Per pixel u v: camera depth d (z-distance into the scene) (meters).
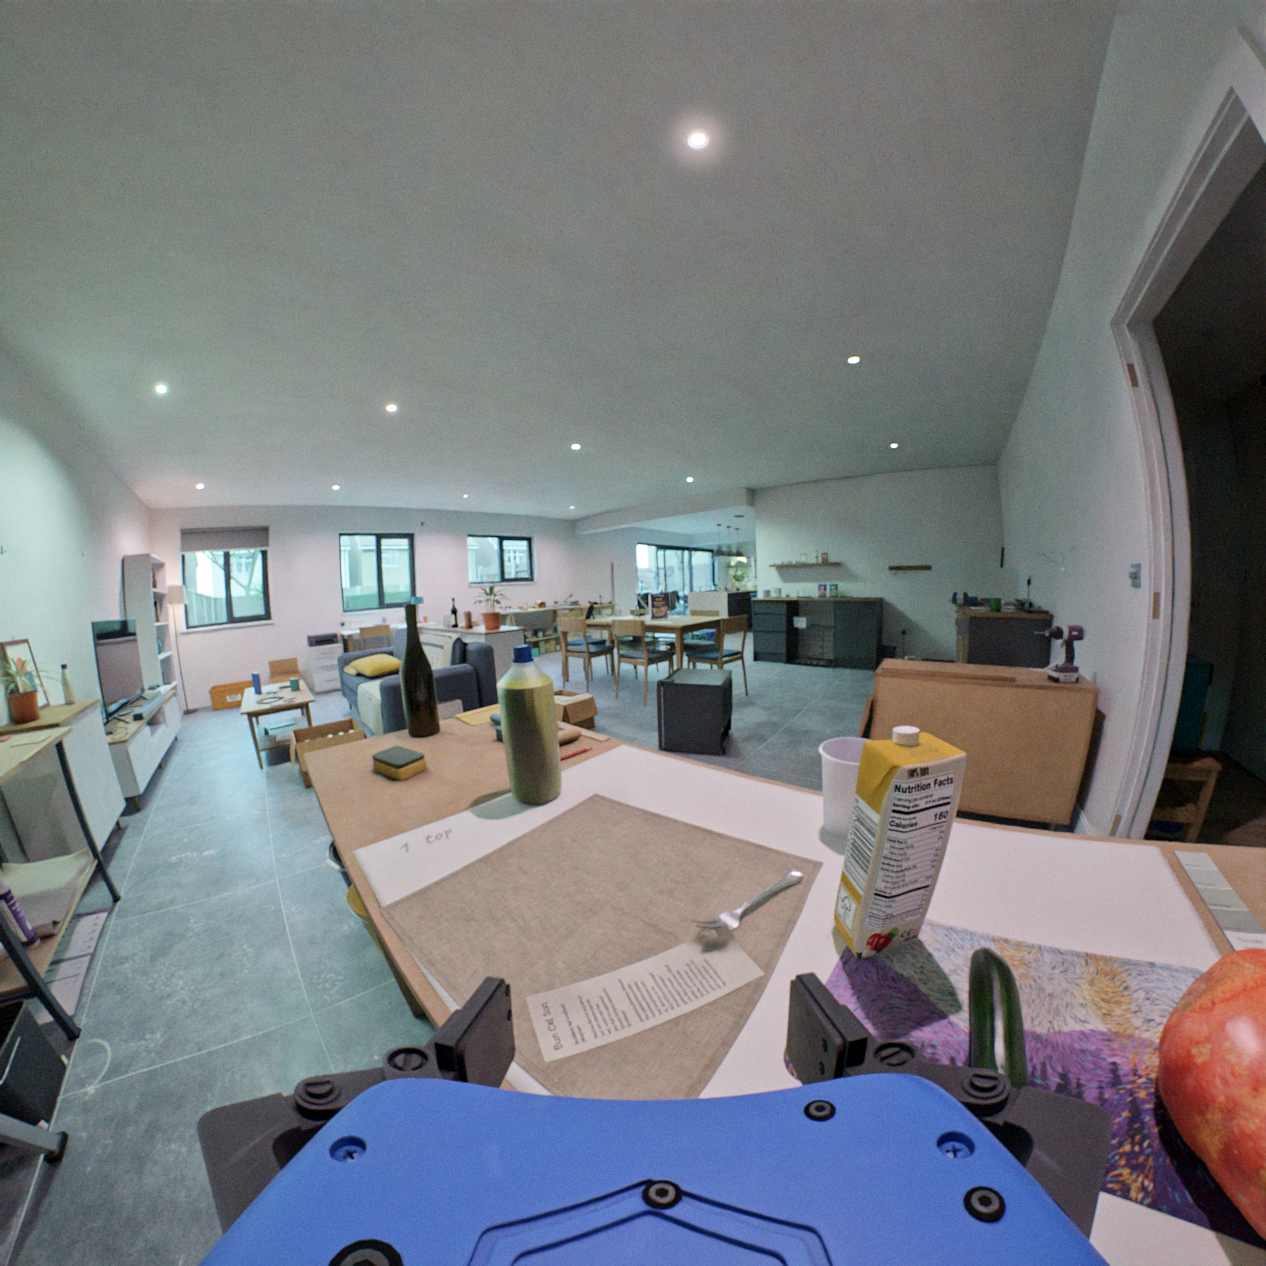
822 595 5.293
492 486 5.037
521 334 1.855
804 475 4.958
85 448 1.288
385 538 5.532
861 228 1.026
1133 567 0.839
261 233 0.741
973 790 1.400
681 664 3.770
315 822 1.693
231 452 2.428
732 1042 0.207
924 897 0.246
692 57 0.449
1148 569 0.729
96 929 0.551
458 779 0.663
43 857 0.576
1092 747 1.129
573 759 0.753
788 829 0.481
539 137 0.711
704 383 2.543
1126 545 0.891
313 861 1.384
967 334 1.535
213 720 3.133
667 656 4.000
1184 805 0.661
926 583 4.429
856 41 0.315
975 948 0.230
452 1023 0.071
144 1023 0.383
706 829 0.500
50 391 0.734
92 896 0.666
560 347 2.028
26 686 0.736
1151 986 0.102
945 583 4.267
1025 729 1.246
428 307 1.495
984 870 0.322
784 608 5.251
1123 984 0.120
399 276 1.238
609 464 4.467
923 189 0.747
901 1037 0.176
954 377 2.027
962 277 1.127
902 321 1.581
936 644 4.413
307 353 1.576
